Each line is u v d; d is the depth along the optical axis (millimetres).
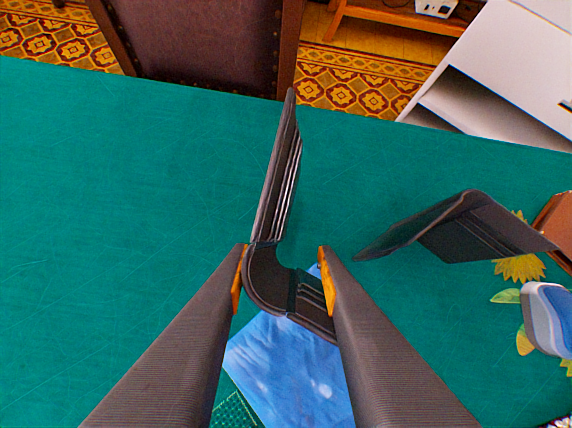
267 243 108
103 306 226
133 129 287
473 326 248
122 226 251
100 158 272
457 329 246
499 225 181
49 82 297
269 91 506
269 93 511
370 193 287
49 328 217
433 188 296
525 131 741
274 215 97
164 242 249
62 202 253
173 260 244
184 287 237
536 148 328
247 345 213
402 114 838
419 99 758
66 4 1337
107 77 307
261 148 293
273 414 198
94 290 230
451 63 607
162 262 243
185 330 53
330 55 1376
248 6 361
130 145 280
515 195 303
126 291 232
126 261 240
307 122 310
